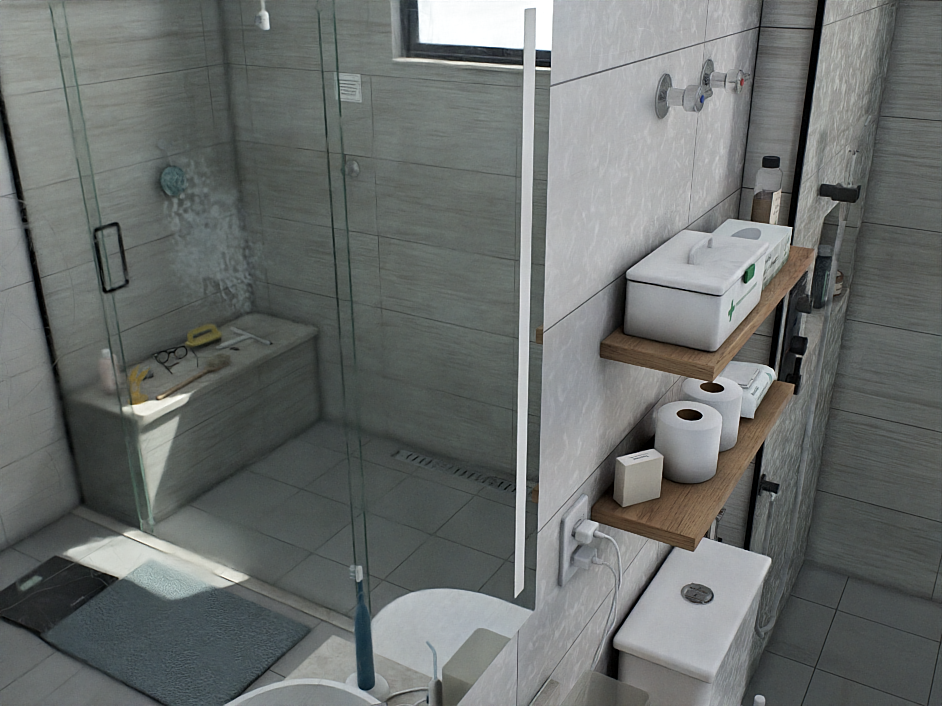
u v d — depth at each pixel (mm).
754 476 2054
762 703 2114
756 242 1457
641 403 1589
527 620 1337
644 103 1317
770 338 1939
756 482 2056
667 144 1435
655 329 1348
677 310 1320
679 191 1532
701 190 1635
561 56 1066
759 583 1841
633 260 1410
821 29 1676
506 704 1333
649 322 1349
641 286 1335
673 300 1317
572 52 1088
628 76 1247
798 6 1691
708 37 1499
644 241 1435
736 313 1375
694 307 1305
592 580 1556
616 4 1167
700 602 1778
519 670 1350
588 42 1120
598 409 1412
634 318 1359
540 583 1351
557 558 1391
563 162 1128
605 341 1357
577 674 1590
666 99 1361
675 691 1671
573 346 1275
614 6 1163
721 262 1369
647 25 1268
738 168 1815
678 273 1325
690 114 1500
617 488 1472
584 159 1180
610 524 1462
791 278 1617
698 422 1512
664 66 1356
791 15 1703
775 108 1773
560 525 1373
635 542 1730
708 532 2054
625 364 1476
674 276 1313
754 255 1400
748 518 2098
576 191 1179
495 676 1276
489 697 1273
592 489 1463
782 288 1568
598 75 1164
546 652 1434
